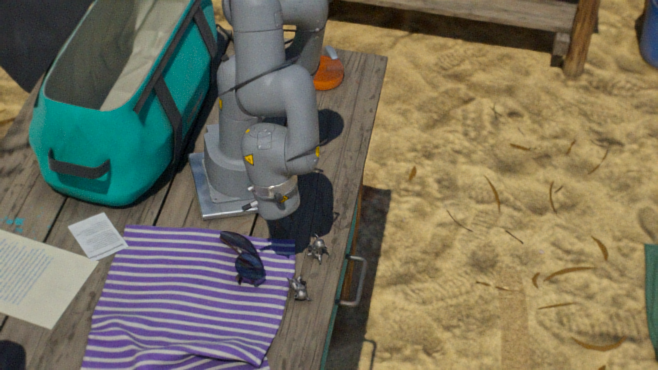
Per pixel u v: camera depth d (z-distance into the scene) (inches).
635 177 134.52
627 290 120.98
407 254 122.71
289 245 80.66
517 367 112.17
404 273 120.59
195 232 81.02
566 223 127.96
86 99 89.89
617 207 130.47
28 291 75.98
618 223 128.54
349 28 153.25
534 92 145.70
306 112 67.89
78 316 74.72
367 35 152.29
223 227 81.67
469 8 147.26
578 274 122.36
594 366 113.04
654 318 118.01
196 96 86.34
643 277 122.54
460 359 112.60
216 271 78.41
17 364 71.53
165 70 81.43
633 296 120.35
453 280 120.51
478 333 115.22
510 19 146.12
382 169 132.63
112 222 81.29
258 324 75.15
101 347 72.81
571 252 124.62
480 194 130.58
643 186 133.42
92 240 79.82
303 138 68.09
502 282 120.61
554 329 116.35
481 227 126.67
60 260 78.23
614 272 122.94
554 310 118.25
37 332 73.51
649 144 139.46
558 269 122.63
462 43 152.59
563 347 114.61
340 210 83.73
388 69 147.13
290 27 152.64
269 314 75.85
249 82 67.93
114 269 77.89
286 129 69.32
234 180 81.73
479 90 145.33
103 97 91.12
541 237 126.07
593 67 150.48
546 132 139.66
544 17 146.85
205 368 72.19
